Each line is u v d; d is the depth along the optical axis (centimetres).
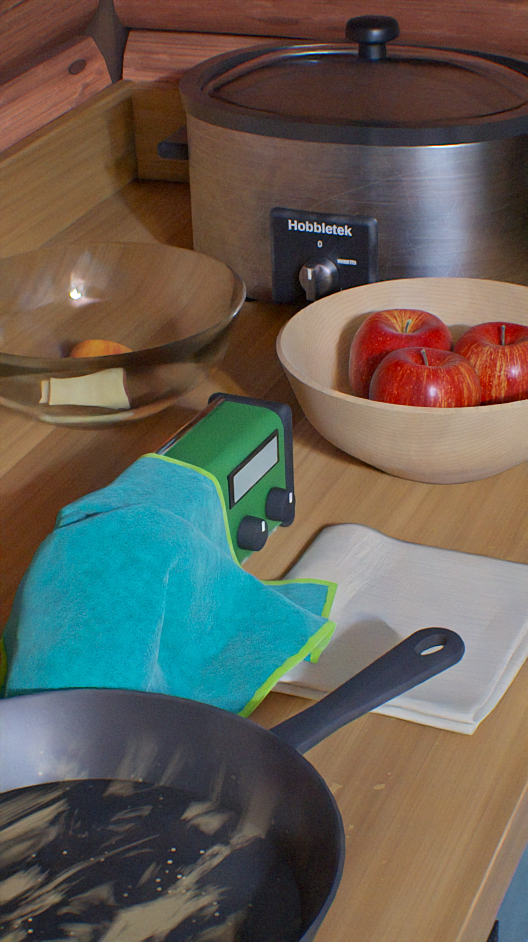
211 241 151.9
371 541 116.2
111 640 98.4
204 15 177.5
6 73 170.6
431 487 124.7
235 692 102.5
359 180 141.3
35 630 100.1
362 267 143.9
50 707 95.6
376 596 111.4
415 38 171.3
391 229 142.7
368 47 148.0
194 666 104.6
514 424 117.2
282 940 84.6
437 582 112.5
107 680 97.4
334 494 124.3
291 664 103.1
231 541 111.3
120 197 180.4
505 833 92.0
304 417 135.0
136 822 92.8
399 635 107.4
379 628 108.2
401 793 95.1
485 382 124.2
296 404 137.0
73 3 173.6
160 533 101.5
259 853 90.3
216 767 93.9
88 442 132.6
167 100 179.5
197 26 179.4
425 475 121.9
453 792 95.0
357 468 127.6
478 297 134.8
